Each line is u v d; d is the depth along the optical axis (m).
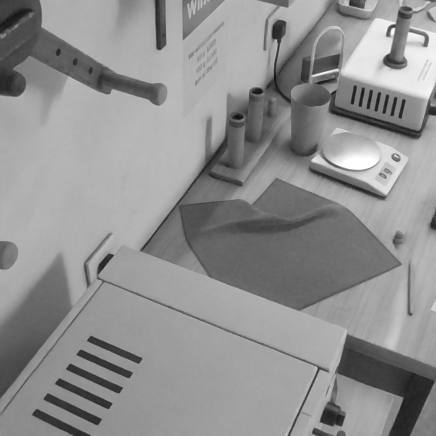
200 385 0.879
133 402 0.859
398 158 1.574
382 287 1.332
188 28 1.259
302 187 1.532
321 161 1.551
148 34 1.129
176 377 0.887
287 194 1.512
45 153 0.965
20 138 0.899
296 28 1.897
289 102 1.763
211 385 0.880
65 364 0.896
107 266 1.019
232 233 1.422
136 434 0.827
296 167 1.580
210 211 1.468
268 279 1.338
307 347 0.925
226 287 0.997
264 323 0.952
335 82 1.835
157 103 0.863
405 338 1.246
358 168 1.525
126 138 1.178
